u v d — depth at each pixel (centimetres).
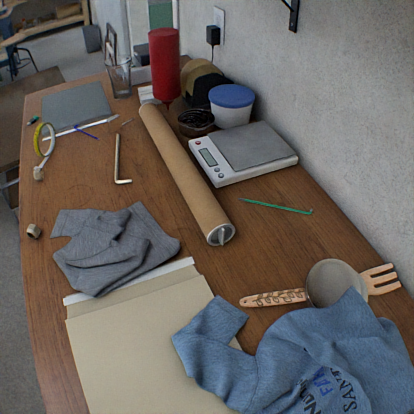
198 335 47.3
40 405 111.1
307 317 49.6
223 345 46.6
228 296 54.3
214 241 61.0
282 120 79.4
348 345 45.0
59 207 68.0
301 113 71.2
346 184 64.1
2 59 331.3
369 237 61.4
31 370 122.1
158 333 48.5
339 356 43.2
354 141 58.1
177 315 50.7
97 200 69.5
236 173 71.5
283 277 56.7
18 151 158.8
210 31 91.3
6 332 133.7
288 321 49.3
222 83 89.8
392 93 45.5
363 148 56.3
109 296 53.8
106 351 46.0
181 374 44.0
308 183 73.0
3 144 164.3
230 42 90.1
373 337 44.1
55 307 51.8
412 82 40.8
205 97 90.8
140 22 209.0
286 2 57.2
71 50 386.1
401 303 51.6
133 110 94.6
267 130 81.4
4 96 208.5
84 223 61.3
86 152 81.1
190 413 39.8
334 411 38.2
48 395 40.9
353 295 47.6
